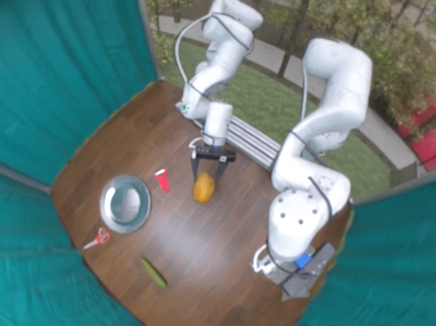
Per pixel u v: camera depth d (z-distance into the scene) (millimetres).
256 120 1988
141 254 580
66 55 424
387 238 362
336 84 206
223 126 465
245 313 478
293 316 455
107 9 439
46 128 523
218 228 657
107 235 598
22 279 146
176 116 913
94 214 634
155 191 715
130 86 912
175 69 2426
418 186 297
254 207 704
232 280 554
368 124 2167
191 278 551
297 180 225
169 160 789
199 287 534
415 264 168
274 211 188
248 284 546
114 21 516
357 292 319
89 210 639
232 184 749
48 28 267
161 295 501
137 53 795
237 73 2417
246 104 2103
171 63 2514
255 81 2347
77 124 704
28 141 438
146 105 949
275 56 2798
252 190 739
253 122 1971
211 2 5062
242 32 338
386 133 2131
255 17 364
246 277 561
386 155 1890
